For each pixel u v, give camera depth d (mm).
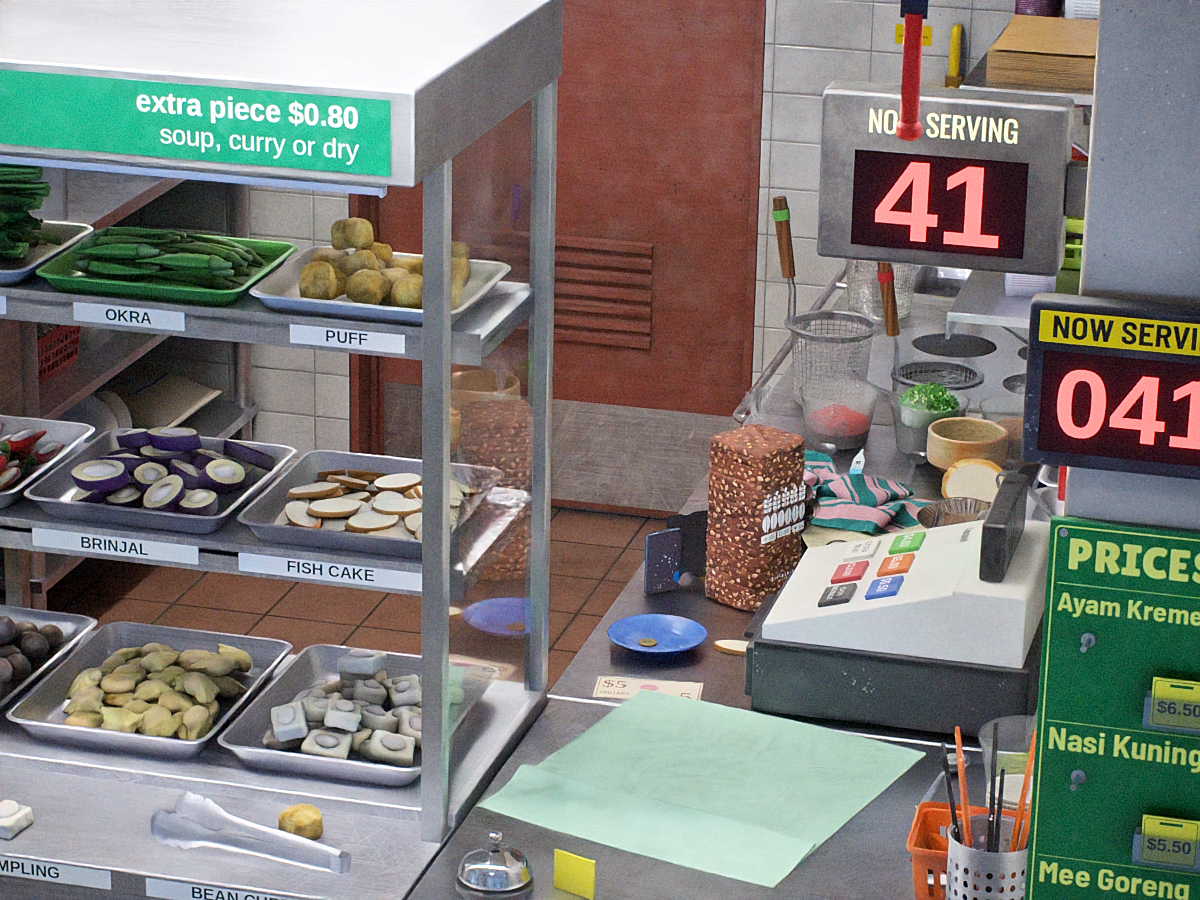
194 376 7261
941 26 6585
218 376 7246
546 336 3893
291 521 3797
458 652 6466
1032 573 3988
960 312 3997
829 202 3214
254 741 3870
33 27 3530
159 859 3614
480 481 3964
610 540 7085
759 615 4141
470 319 3750
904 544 4144
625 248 7011
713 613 4345
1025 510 4111
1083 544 2944
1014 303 4039
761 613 4148
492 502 3937
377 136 3294
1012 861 3356
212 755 3844
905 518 4683
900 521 4679
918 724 3978
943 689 3955
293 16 3615
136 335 6596
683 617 4329
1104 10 2804
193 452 4052
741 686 4111
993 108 3143
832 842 3689
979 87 3903
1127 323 2837
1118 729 2990
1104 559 2943
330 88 3292
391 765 3820
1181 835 2982
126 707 3883
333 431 7214
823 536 4620
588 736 3951
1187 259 2852
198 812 3671
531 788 3794
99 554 3814
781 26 6671
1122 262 2868
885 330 5607
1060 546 2950
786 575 4370
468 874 3527
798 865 3631
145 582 6793
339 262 3797
